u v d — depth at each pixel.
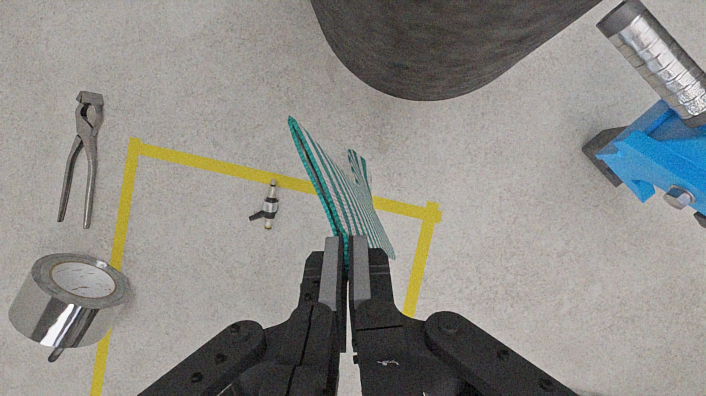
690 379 0.543
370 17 0.283
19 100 0.581
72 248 0.594
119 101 0.570
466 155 0.540
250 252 0.574
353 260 0.130
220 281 0.581
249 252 0.574
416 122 0.542
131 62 0.564
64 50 0.570
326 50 0.542
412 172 0.548
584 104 0.524
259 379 0.103
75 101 0.575
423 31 0.272
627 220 0.532
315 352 0.097
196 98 0.561
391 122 0.544
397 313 0.106
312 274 0.132
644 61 0.326
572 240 0.539
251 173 0.564
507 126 0.533
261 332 0.104
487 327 0.558
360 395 0.580
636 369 0.547
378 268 0.132
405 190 0.550
